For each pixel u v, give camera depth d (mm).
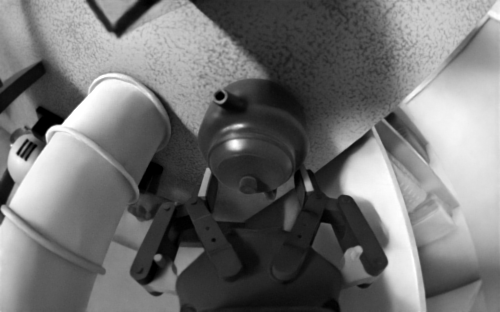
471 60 589
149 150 157
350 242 103
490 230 364
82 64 133
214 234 100
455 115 668
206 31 118
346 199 121
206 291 76
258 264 89
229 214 323
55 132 101
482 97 525
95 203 97
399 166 319
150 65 138
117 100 132
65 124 104
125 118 132
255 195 268
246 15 109
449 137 680
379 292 116
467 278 337
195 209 123
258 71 139
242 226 286
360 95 144
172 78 147
